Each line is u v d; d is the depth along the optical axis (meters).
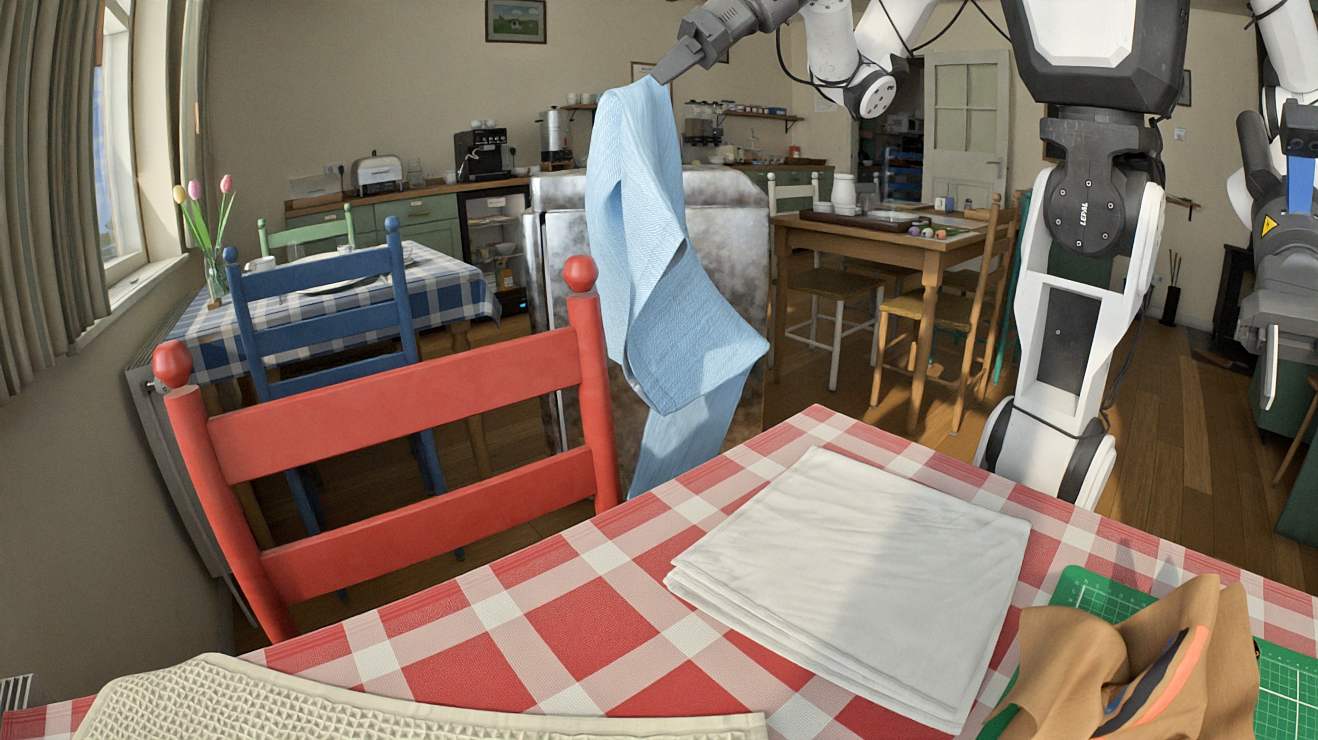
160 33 1.175
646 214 0.480
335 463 1.745
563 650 0.272
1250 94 2.067
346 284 1.129
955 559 0.317
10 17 0.190
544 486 0.481
